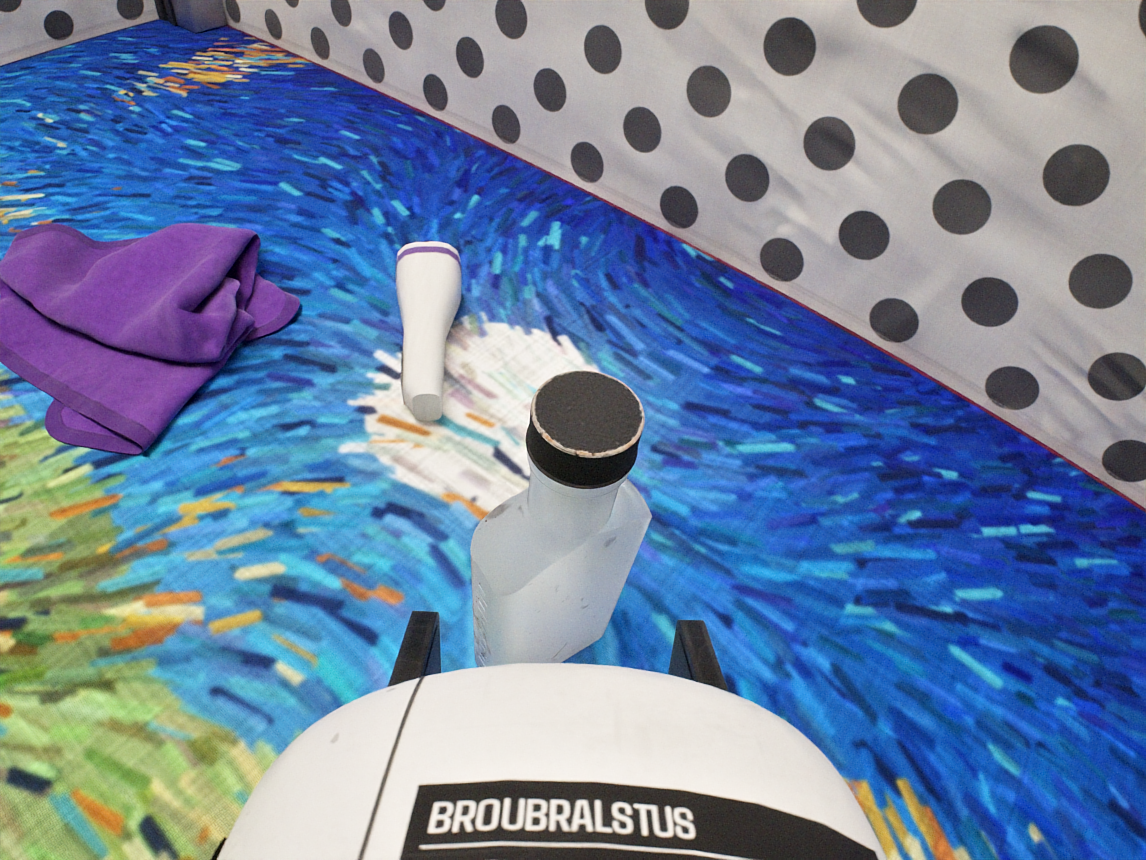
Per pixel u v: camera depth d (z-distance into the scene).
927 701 0.223
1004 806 0.199
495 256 0.367
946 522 0.279
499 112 0.436
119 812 0.169
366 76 0.499
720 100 0.332
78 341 0.284
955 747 0.212
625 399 0.128
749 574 0.251
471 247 0.370
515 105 0.423
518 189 0.419
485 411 0.290
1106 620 0.253
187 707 0.193
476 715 0.059
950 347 0.329
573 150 0.416
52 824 0.163
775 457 0.293
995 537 0.277
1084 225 0.254
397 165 0.423
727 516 0.268
